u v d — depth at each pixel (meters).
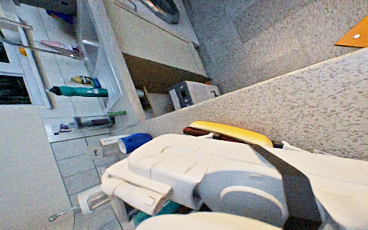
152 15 0.793
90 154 0.498
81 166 0.734
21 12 0.746
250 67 0.934
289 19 0.728
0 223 0.517
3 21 0.491
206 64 1.191
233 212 0.066
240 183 0.061
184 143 0.114
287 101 0.143
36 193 0.601
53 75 0.765
